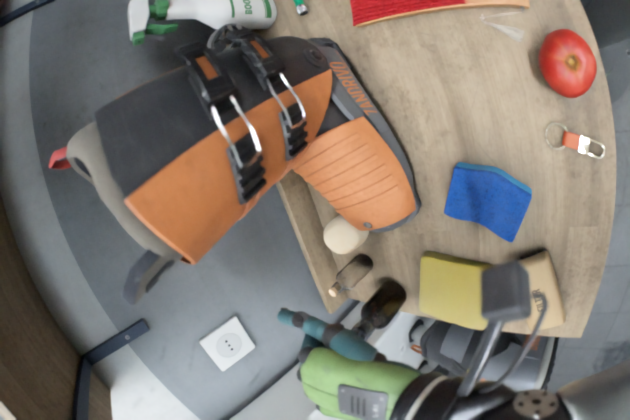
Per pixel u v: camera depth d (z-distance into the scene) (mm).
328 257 530
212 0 278
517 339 345
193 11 273
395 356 511
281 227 496
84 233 264
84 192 266
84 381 182
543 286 207
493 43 181
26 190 196
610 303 526
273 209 485
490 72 200
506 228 234
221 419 373
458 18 193
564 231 195
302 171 288
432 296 364
